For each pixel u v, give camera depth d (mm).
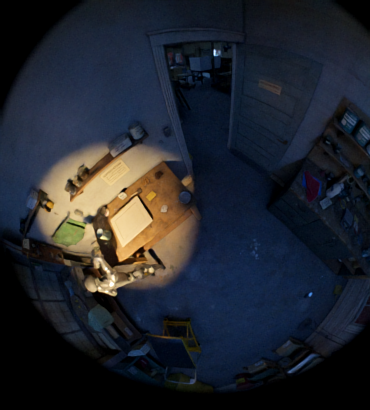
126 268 1424
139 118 919
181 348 390
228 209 1954
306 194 1060
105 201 1134
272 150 1682
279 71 844
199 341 711
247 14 501
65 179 617
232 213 1914
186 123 3273
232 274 1407
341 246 748
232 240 1688
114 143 819
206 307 1127
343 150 807
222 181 2234
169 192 1233
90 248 1240
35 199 299
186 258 1572
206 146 2724
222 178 2267
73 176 682
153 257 1570
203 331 851
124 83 616
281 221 1637
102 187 1015
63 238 658
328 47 294
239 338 711
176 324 845
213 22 548
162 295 1225
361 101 370
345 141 739
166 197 1205
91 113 568
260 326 811
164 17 345
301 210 1114
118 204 1176
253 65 998
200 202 2047
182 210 1126
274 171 2065
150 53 561
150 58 596
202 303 1168
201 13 422
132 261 1179
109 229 1014
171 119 1155
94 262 541
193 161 2516
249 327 835
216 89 4715
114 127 794
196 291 1284
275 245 1568
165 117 1106
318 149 1106
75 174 694
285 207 1388
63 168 565
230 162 2451
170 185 1276
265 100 1244
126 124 863
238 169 2352
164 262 1533
